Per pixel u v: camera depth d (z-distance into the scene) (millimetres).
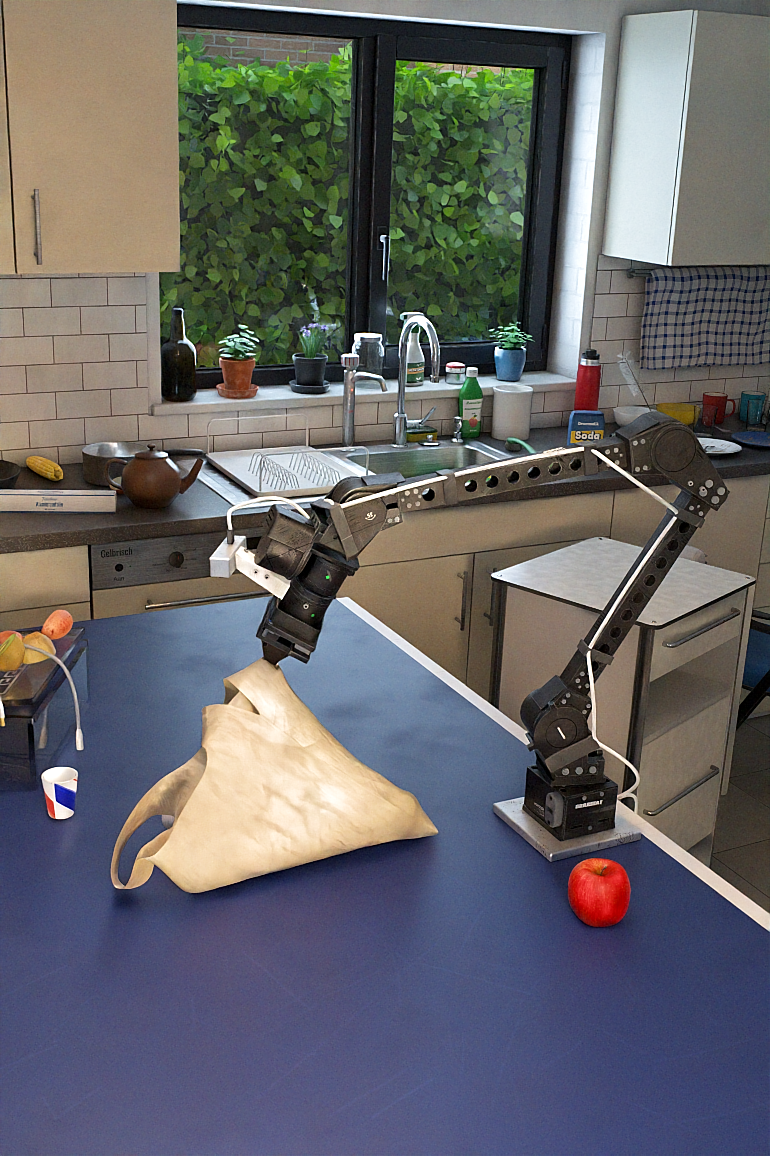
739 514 3979
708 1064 1356
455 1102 1289
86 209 3075
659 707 2948
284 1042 1363
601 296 4214
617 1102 1297
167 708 2125
